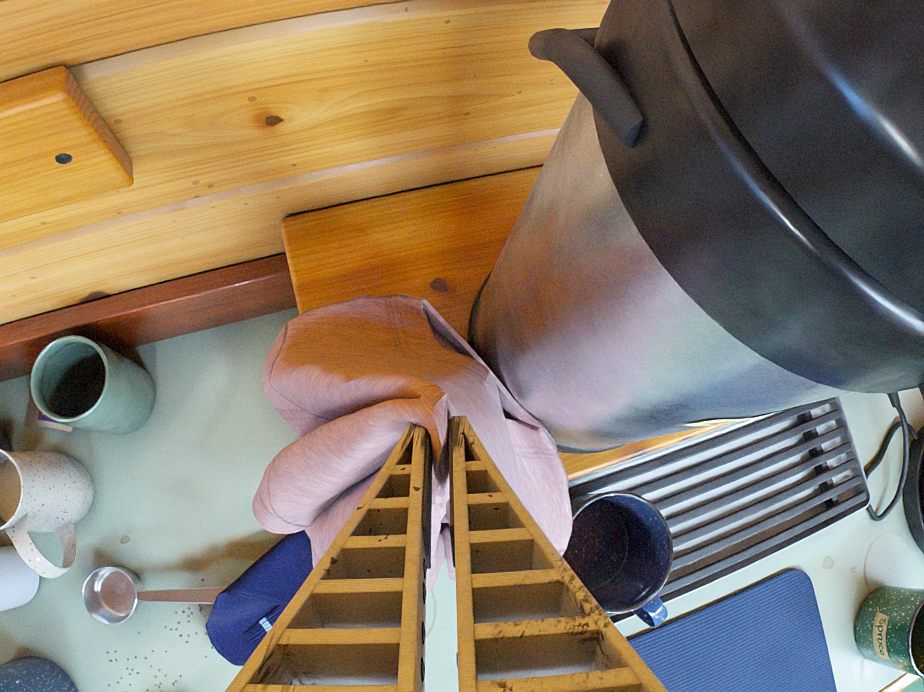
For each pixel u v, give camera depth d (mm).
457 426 158
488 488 143
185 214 349
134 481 462
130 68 223
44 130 212
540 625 101
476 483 144
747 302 119
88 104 223
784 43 77
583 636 101
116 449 466
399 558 122
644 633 487
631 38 117
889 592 499
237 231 392
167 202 330
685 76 101
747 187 99
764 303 115
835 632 510
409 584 111
